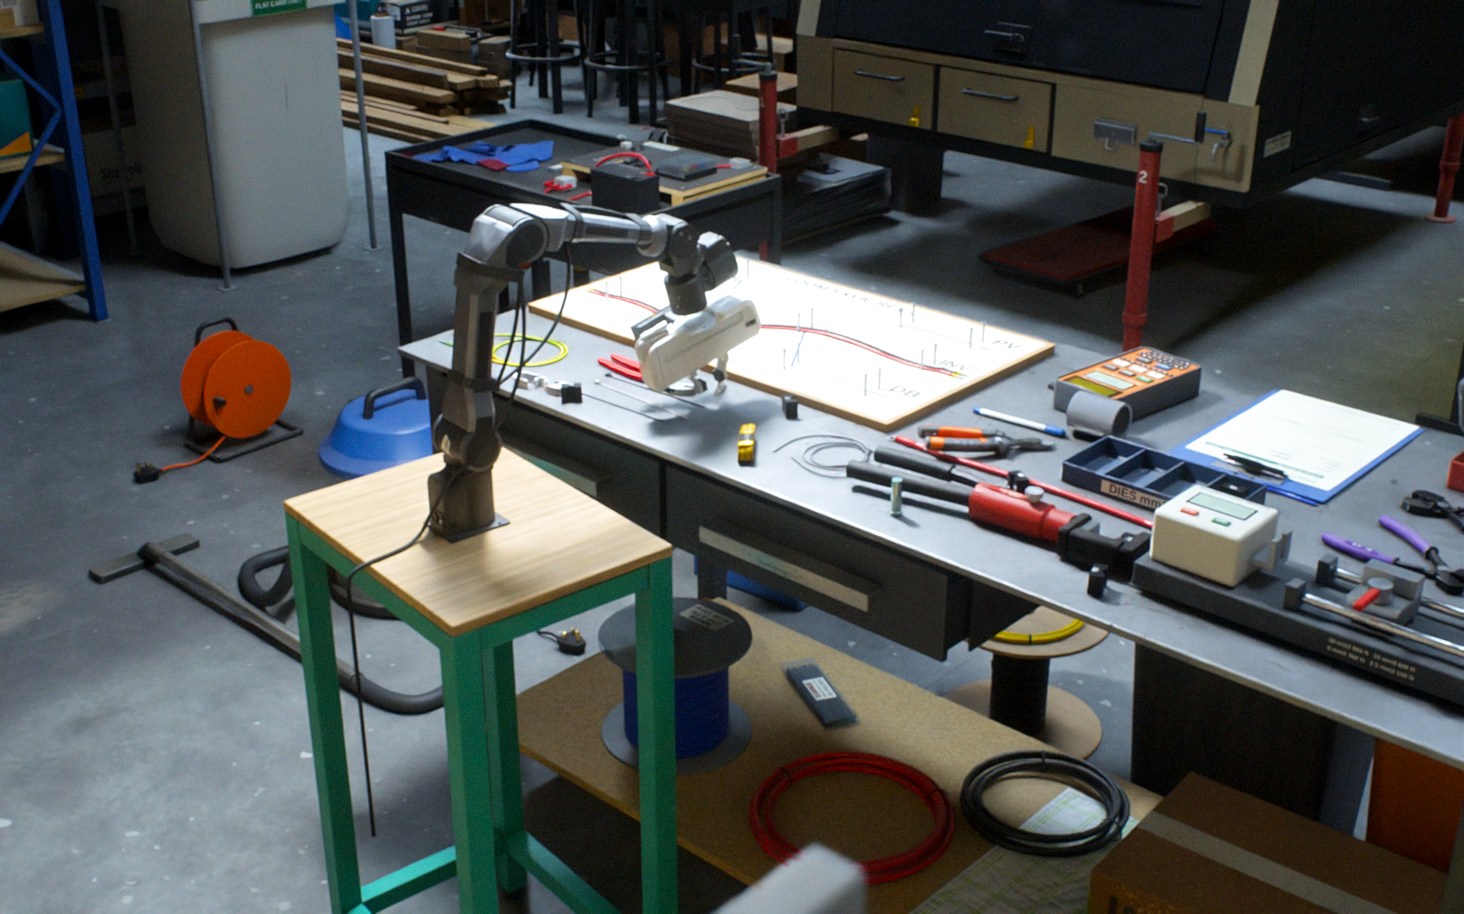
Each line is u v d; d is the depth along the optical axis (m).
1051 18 5.251
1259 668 1.872
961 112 5.540
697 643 2.954
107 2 5.861
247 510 4.312
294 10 5.781
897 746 3.016
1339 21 5.097
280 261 6.191
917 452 2.407
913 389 2.579
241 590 3.928
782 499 2.278
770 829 2.763
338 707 2.552
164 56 5.782
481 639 2.134
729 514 2.406
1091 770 2.890
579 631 3.637
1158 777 3.004
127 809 3.162
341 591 3.842
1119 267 5.791
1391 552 2.119
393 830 3.097
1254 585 1.962
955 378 2.618
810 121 5.992
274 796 3.195
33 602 3.884
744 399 2.590
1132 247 4.864
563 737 3.050
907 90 5.663
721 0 7.144
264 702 3.493
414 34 9.431
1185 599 1.984
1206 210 5.055
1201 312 5.615
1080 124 5.249
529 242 2.223
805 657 3.295
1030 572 2.079
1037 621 3.251
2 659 3.656
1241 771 2.880
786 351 2.730
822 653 3.308
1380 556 2.081
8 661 3.648
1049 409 2.546
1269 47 4.812
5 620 3.808
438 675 3.583
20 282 5.611
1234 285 5.864
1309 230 6.446
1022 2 5.314
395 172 4.211
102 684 3.561
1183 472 2.311
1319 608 1.892
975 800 2.842
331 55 5.997
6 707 3.483
